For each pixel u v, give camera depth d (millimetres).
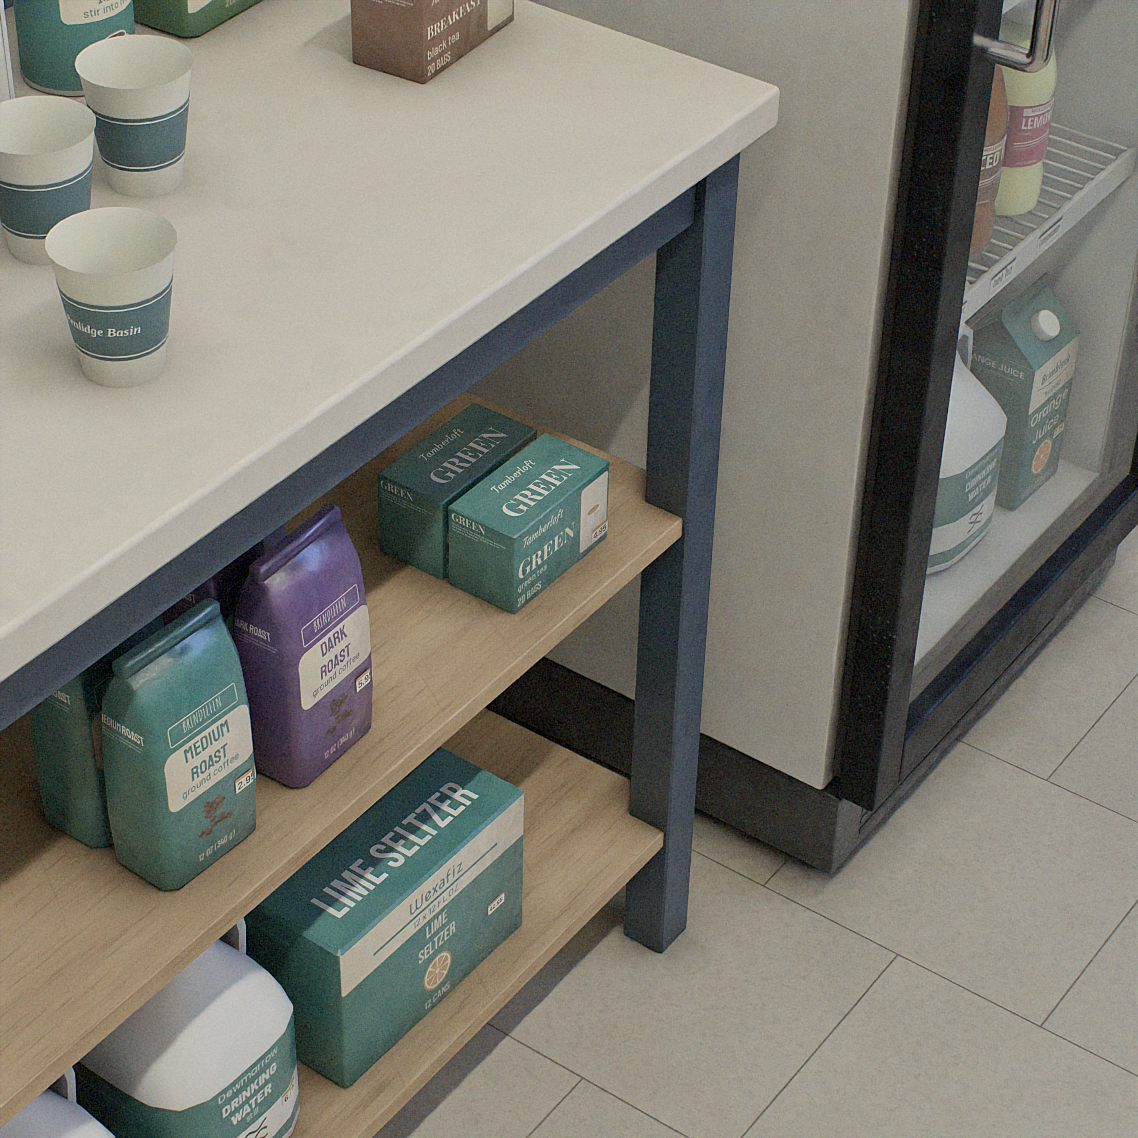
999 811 2640
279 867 1826
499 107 1913
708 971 2459
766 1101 2336
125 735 1726
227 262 1735
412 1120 2310
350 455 1707
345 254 1747
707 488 2159
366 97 1921
